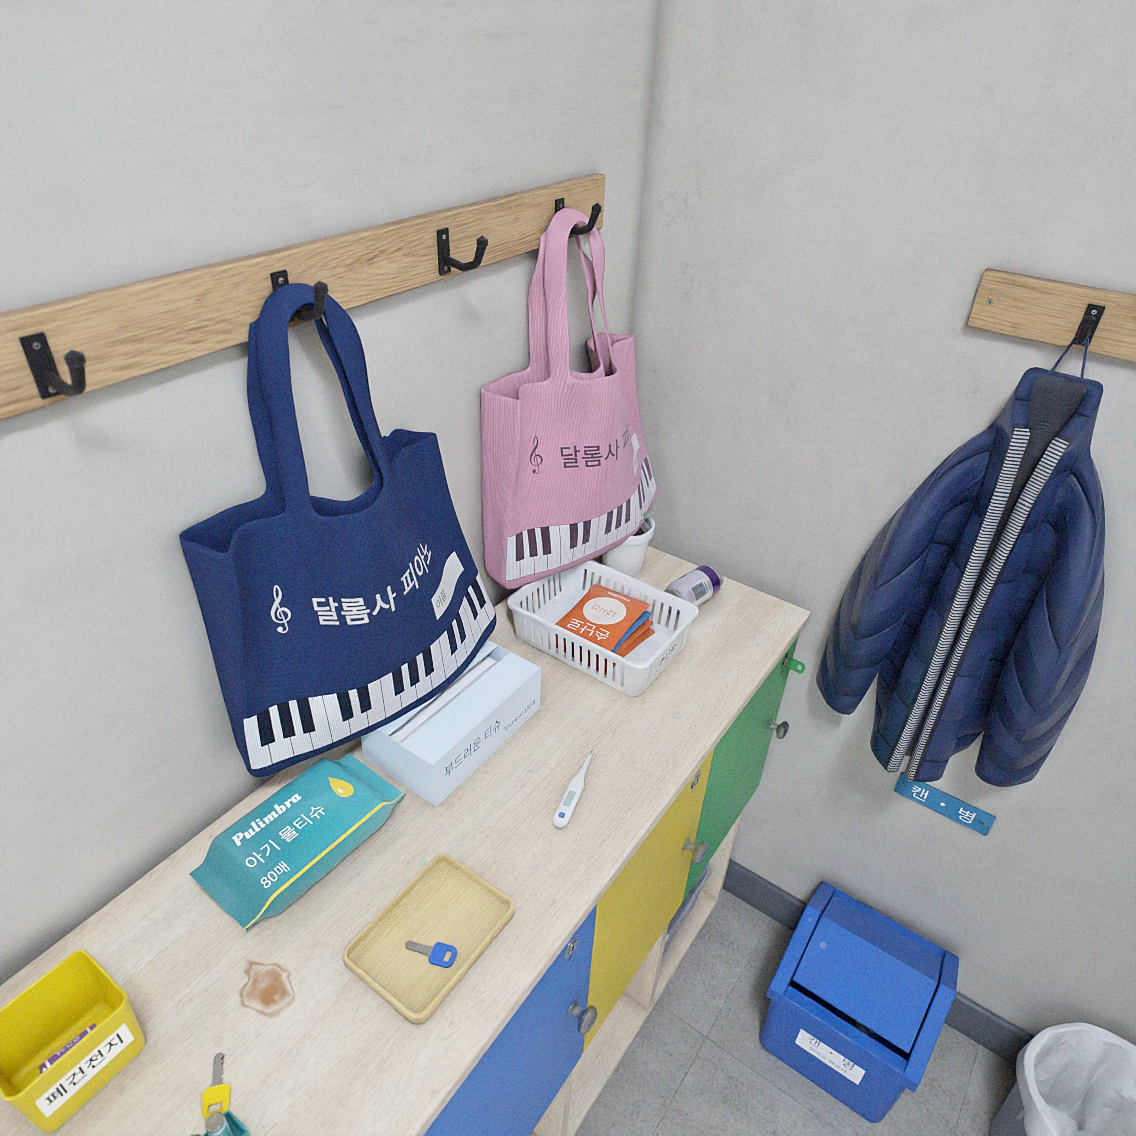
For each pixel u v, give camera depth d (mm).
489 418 1079
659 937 1429
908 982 1418
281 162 722
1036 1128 1289
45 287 604
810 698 1484
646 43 1092
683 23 1076
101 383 647
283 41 683
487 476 1134
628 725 1081
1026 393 977
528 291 1079
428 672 967
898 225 1037
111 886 867
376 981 790
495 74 891
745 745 1302
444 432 1043
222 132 669
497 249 974
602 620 1182
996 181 955
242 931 831
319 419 865
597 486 1167
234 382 764
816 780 1570
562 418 1127
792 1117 1510
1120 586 1082
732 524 1406
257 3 655
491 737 1015
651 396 1381
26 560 666
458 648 1005
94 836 824
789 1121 1504
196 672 854
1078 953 1398
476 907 857
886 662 1292
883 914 1633
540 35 925
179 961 804
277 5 668
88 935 823
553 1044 999
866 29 961
